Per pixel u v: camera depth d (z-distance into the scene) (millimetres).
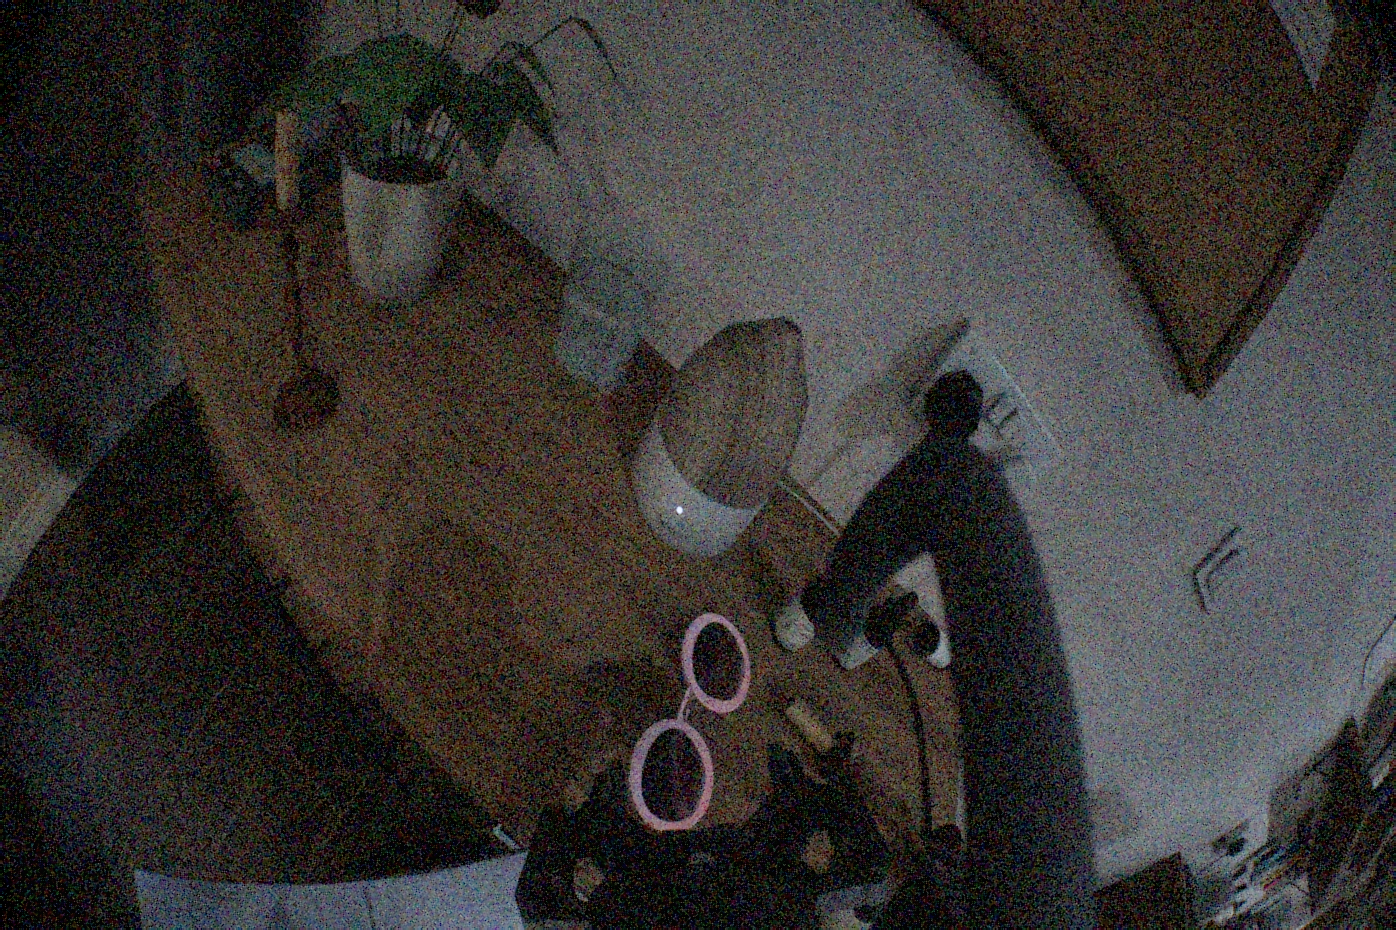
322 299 294
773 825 150
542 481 339
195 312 202
